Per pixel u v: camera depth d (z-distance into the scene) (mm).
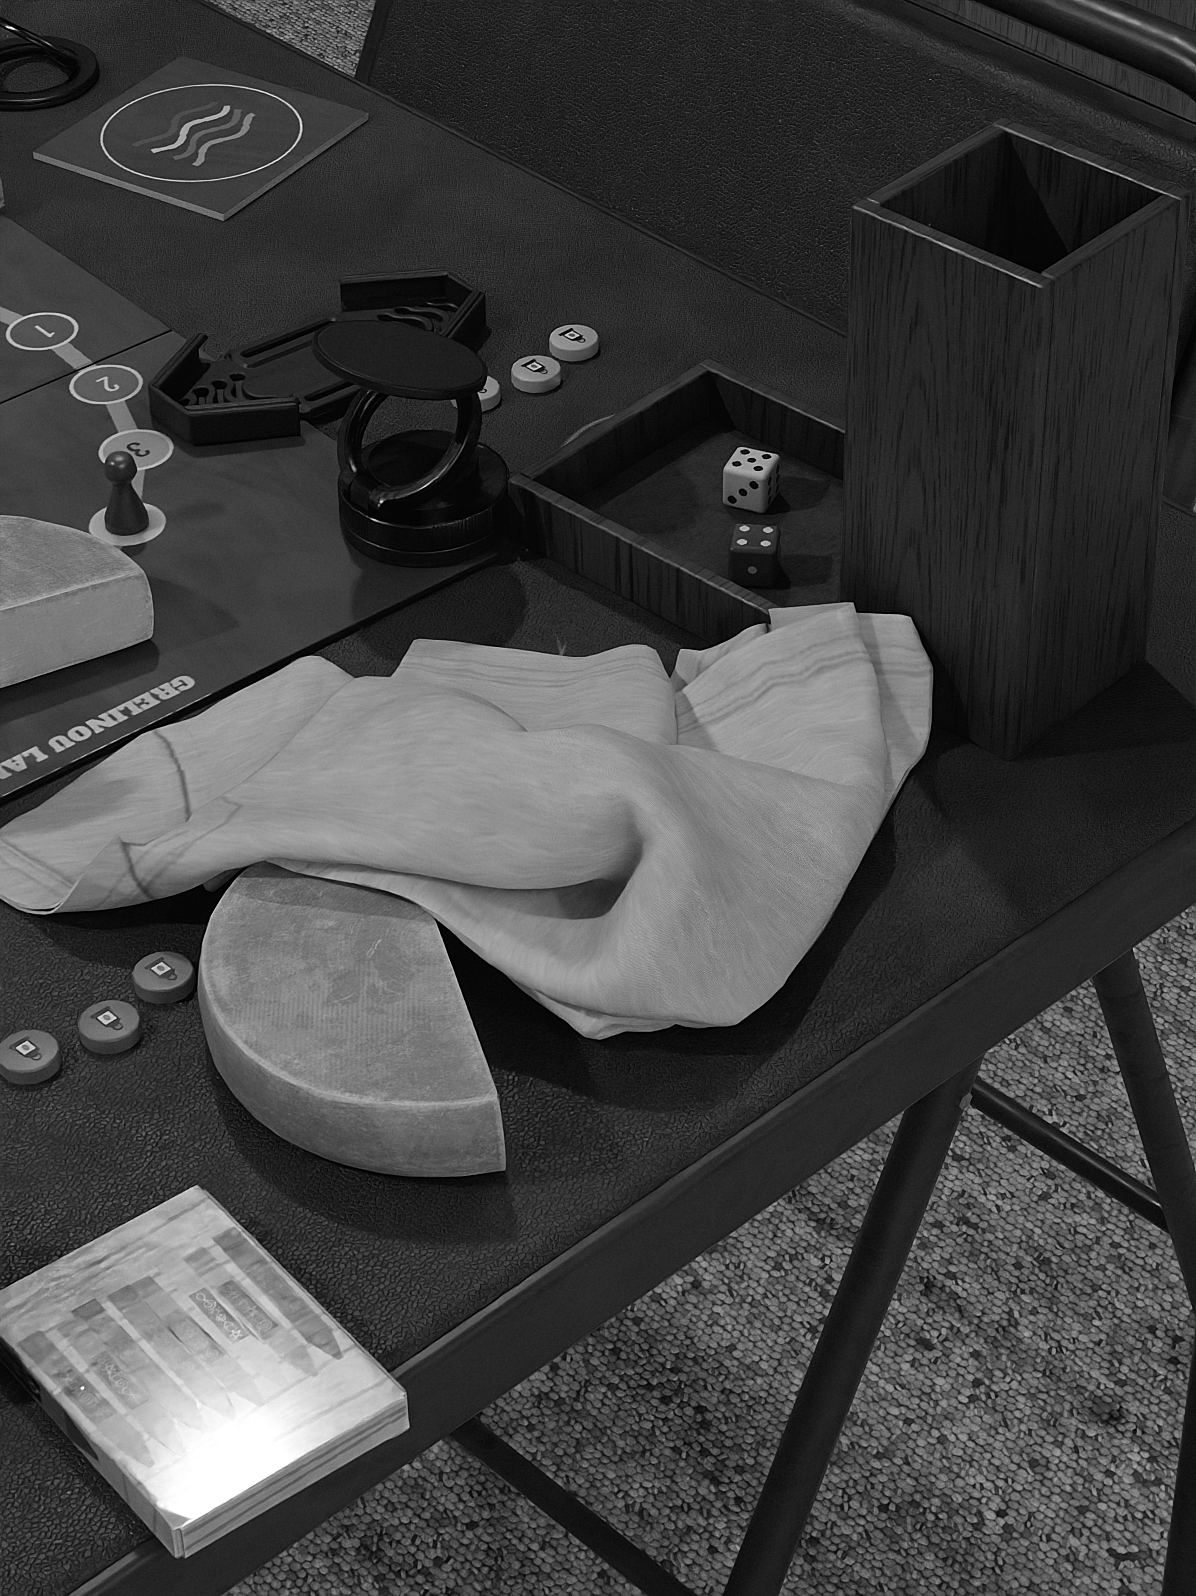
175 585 1189
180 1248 940
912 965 1040
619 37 1474
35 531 1167
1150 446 1094
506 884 1018
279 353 1294
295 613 1175
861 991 1032
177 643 1163
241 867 1055
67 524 1217
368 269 1351
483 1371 947
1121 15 1335
